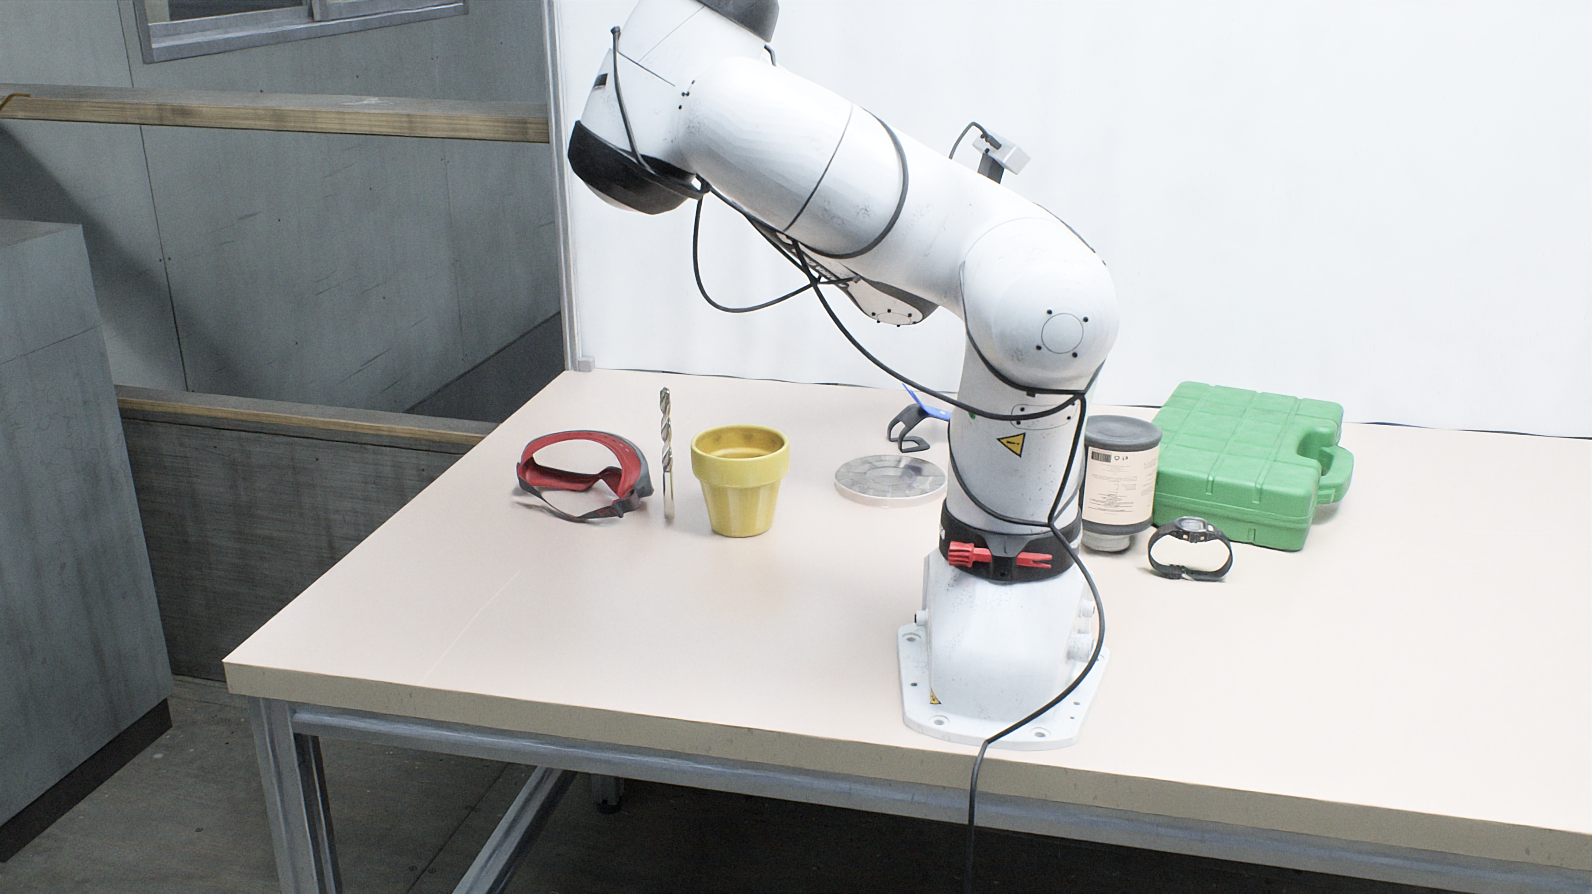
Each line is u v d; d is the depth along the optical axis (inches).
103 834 83.89
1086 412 42.62
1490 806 39.33
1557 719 43.50
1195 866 81.11
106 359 84.78
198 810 86.10
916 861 81.42
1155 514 56.59
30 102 85.36
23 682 80.85
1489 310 65.05
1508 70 61.03
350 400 142.70
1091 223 67.78
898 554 54.57
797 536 56.14
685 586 52.05
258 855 82.02
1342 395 67.96
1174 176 66.18
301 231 131.67
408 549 55.06
